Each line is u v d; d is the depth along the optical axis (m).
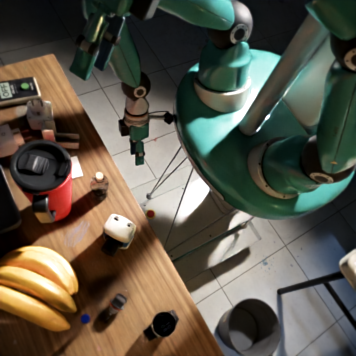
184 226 1.527
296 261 1.816
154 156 1.903
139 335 0.684
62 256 0.717
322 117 0.547
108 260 0.734
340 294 1.787
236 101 0.889
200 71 0.878
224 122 0.893
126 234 0.674
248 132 0.879
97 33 0.410
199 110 0.894
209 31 0.803
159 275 0.743
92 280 0.709
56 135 0.815
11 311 0.583
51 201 0.611
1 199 0.738
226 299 1.648
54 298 0.610
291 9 2.773
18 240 0.712
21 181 0.551
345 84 0.437
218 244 1.593
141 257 0.752
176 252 1.468
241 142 0.877
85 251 0.731
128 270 0.734
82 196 0.782
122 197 0.802
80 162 0.818
